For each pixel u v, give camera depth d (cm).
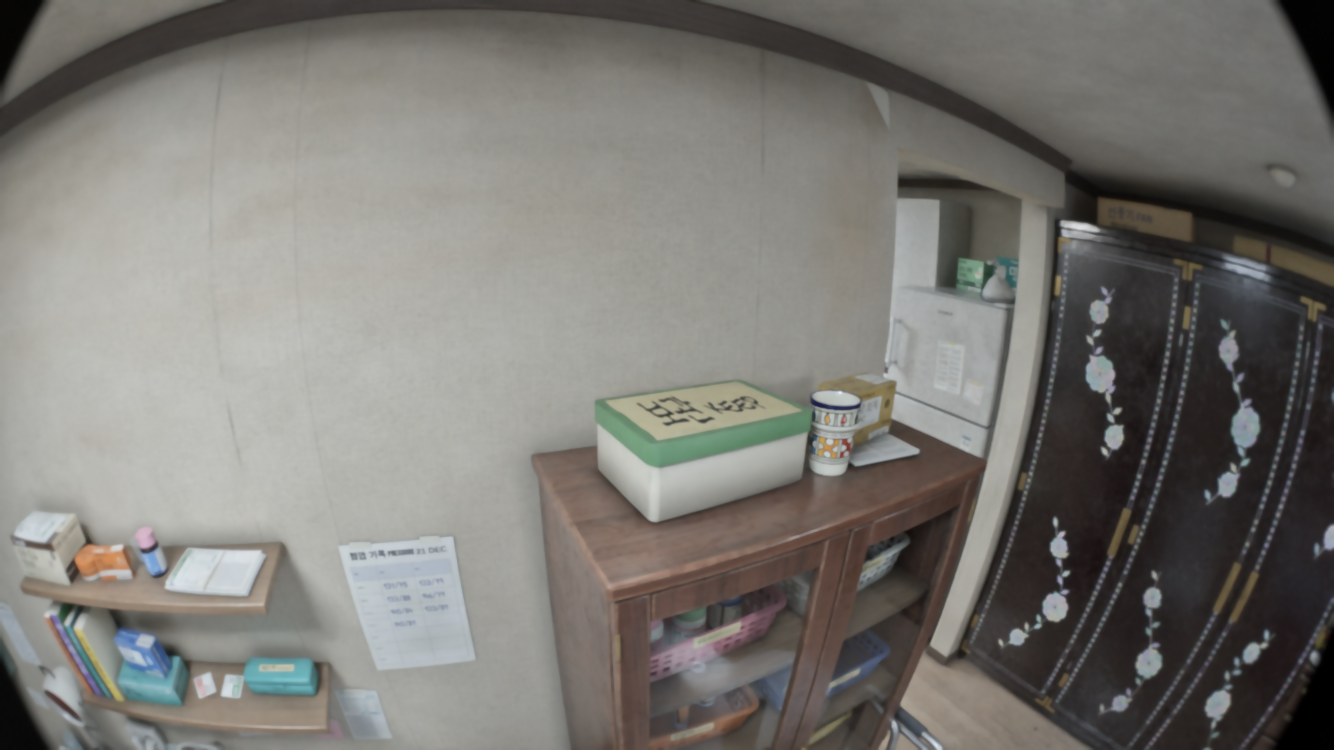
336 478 72.6
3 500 32.6
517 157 73.7
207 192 53.3
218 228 55.7
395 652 82.9
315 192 61.8
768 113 89.2
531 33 68.9
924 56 85.1
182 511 60.0
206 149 51.3
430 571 82.8
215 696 57.2
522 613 92.8
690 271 90.5
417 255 71.1
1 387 32.4
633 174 82.0
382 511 77.2
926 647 224.5
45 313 38.9
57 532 37.3
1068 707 144.5
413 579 81.7
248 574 58.3
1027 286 169.1
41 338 39.0
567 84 73.6
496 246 75.9
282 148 57.6
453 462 80.8
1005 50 69.8
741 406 76.6
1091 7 41.7
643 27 75.7
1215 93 41.3
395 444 76.0
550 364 84.1
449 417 78.9
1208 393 103.0
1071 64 64.1
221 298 58.3
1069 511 161.0
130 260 48.4
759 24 80.5
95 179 40.6
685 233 88.4
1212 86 39.9
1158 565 118.4
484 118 69.9
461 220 72.6
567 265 81.3
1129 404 136.1
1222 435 96.8
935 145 109.8
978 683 192.1
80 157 37.2
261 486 66.8
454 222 72.3
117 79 37.3
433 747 91.5
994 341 186.9
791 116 91.4
